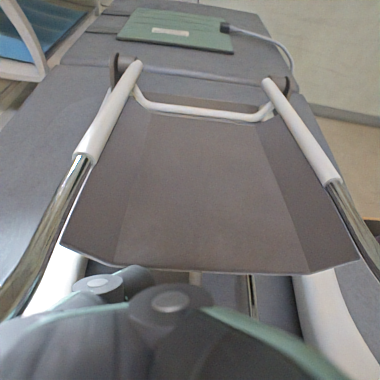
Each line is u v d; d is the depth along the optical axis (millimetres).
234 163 236
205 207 187
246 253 161
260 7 1092
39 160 341
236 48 685
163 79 524
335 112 1590
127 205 178
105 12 744
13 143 354
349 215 163
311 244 168
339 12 1104
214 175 218
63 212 133
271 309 257
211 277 272
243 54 664
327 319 210
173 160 226
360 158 1411
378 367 201
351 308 270
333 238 162
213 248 161
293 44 1237
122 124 230
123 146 213
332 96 1498
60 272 204
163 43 626
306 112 523
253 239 171
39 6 922
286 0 1062
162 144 244
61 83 468
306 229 178
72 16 933
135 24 676
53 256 212
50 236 120
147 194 189
